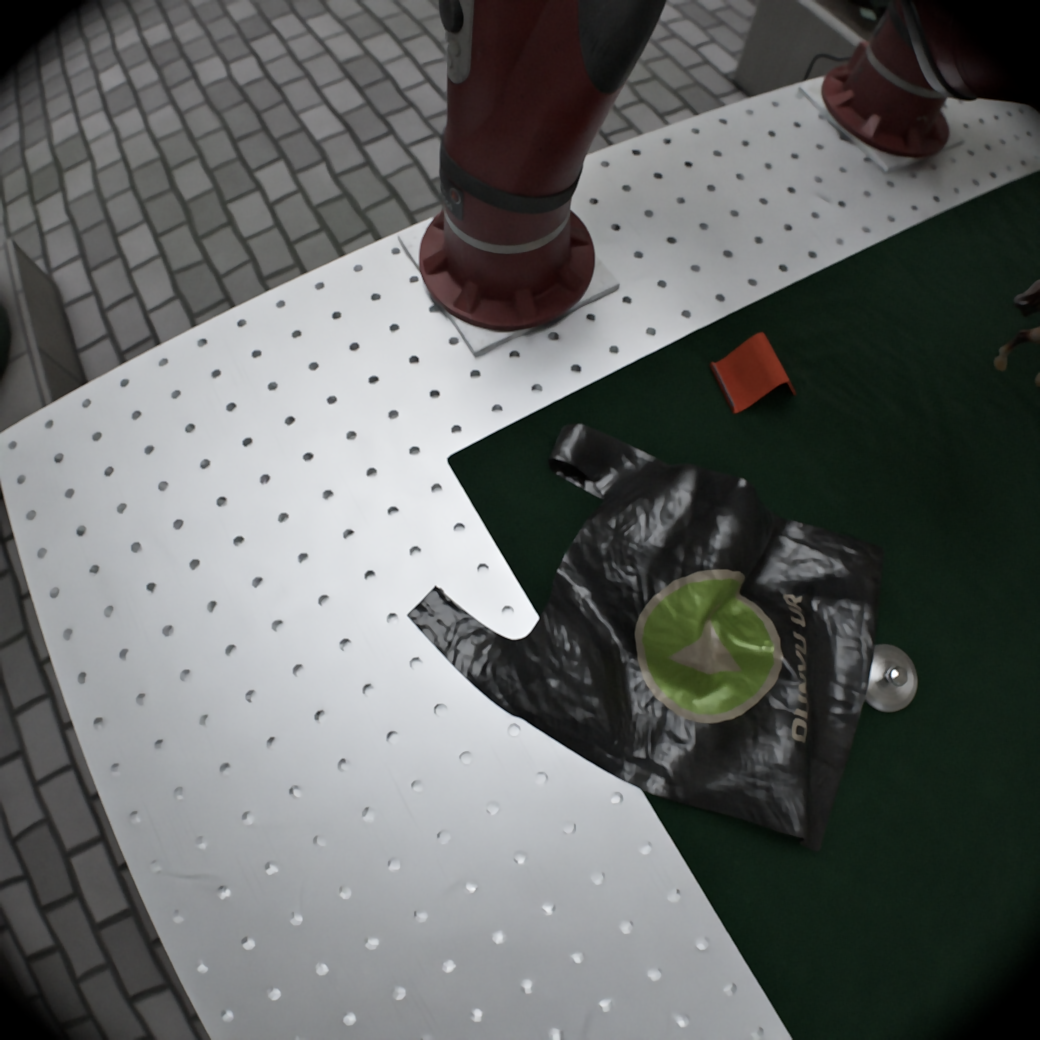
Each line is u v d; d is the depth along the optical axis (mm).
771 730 511
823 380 665
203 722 561
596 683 546
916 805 533
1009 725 554
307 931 501
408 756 547
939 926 499
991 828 525
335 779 541
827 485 627
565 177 520
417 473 629
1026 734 551
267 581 594
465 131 489
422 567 599
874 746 550
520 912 509
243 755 545
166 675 566
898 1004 479
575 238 681
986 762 543
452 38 424
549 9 391
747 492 522
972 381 670
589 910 510
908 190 761
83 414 648
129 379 661
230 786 537
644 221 730
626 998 487
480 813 534
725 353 673
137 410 649
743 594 585
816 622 582
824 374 668
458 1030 479
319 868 518
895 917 503
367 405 652
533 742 552
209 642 576
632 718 555
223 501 631
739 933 502
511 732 566
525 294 653
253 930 500
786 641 542
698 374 665
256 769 542
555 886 516
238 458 632
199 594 589
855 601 579
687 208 738
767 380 620
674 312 690
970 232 741
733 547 525
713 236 725
